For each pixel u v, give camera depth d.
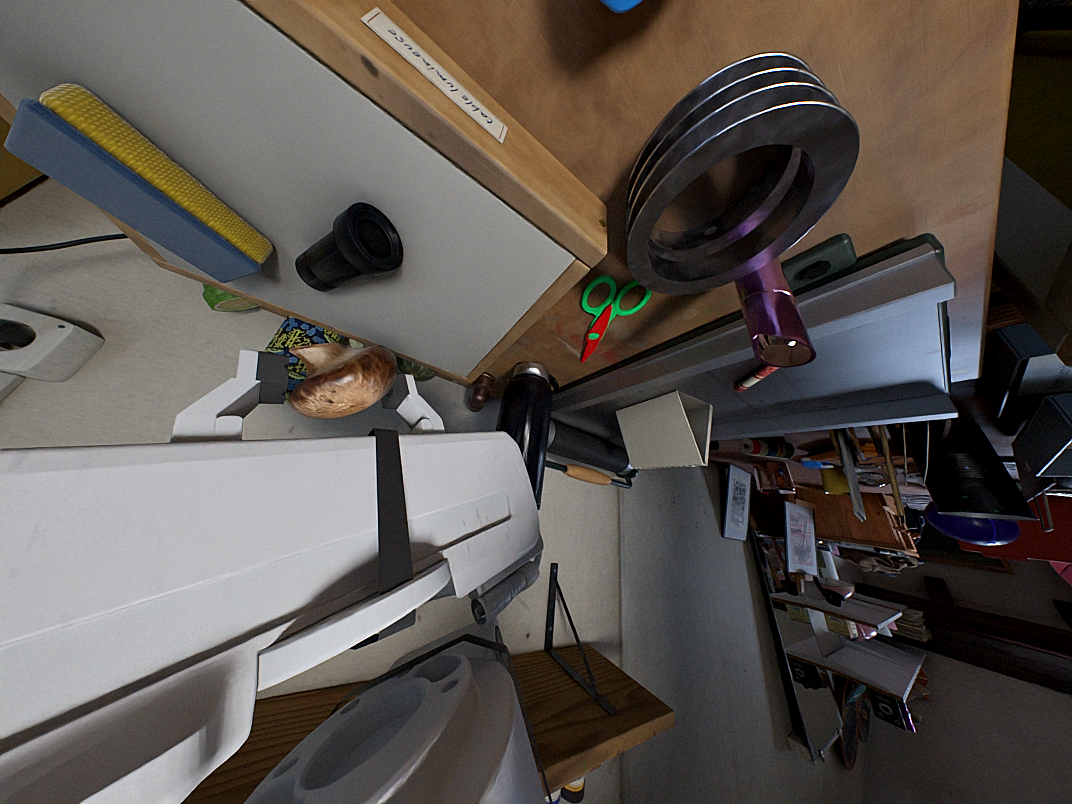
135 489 0.056
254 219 0.187
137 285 0.345
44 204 0.319
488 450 0.142
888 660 1.434
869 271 0.181
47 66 0.125
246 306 0.355
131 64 0.119
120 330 0.327
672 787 0.611
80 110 0.126
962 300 0.212
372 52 0.105
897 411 0.304
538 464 0.344
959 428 0.544
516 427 0.353
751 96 0.110
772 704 0.952
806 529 1.270
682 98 0.136
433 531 0.099
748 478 1.232
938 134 0.134
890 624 1.538
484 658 0.099
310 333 0.343
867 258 0.187
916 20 0.107
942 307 0.195
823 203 0.125
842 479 0.903
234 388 0.085
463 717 0.066
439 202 0.154
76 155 0.132
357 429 0.443
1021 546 0.852
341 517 0.079
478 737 0.064
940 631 1.701
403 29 0.119
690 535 0.944
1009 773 1.168
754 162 0.155
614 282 0.247
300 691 0.331
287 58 0.109
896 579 2.272
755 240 0.156
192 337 0.361
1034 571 1.838
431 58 0.124
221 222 0.174
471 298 0.226
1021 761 1.194
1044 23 0.413
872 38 0.112
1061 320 0.206
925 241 0.166
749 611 1.040
